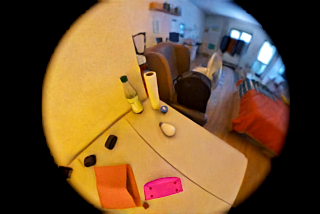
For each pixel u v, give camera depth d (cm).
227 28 232.1
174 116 46.3
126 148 33.7
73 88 19.3
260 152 71.9
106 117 39.3
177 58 88.8
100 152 30.8
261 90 87.3
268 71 213.1
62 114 18.2
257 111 60.8
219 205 14.8
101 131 40.0
